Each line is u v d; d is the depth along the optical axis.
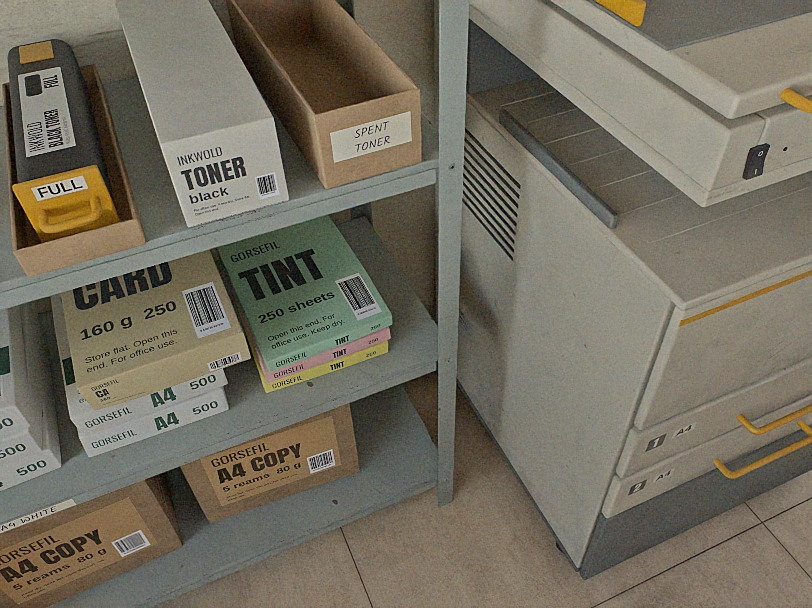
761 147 0.650
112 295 1.010
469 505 1.477
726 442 1.108
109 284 1.026
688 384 0.900
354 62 0.952
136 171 0.852
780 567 1.365
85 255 0.731
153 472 1.017
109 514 1.146
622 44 0.720
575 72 0.808
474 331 1.402
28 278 0.727
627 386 0.921
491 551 1.405
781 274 0.808
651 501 1.149
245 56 1.001
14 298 0.735
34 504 0.960
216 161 0.728
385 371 1.103
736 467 1.216
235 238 0.801
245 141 0.726
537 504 1.381
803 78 0.625
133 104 0.967
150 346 0.938
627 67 0.721
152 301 0.998
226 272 1.172
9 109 0.917
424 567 1.386
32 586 1.178
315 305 1.098
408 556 1.403
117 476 0.991
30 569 1.146
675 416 0.968
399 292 1.227
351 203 0.838
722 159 0.645
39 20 0.947
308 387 1.086
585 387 1.032
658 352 0.850
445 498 1.460
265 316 1.085
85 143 0.758
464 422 1.625
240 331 0.953
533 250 1.048
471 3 0.986
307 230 1.230
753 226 0.845
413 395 1.685
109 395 0.926
